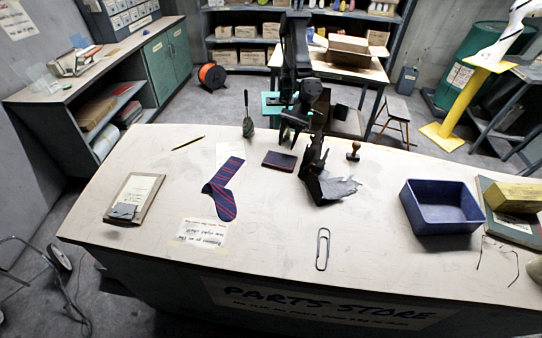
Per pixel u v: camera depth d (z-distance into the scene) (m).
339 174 0.838
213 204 0.769
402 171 0.854
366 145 0.930
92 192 0.813
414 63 2.920
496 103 2.515
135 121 2.440
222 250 0.682
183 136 0.965
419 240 0.694
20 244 1.689
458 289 0.604
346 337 1.205
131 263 0.848
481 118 2.275
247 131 0.920
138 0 2.101
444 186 0.753
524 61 1.905
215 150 0.909
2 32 1.376
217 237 0.705
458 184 0.742
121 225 0.732
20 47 1.468
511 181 0.847
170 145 0.936
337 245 0.688
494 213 0.725
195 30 3.084
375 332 1.060
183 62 2.832
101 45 2.006
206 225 0.727
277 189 0.800
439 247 0.679
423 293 0.604
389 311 0.806
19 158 1.582
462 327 0.868
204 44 2.839
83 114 1.856
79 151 1.748
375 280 0.630
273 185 0.809
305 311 0.930
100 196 0.801
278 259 0.667
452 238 0.696
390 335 1.079
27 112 1.463
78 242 0.713
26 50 1.502
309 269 0.651
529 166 2.013
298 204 0.766
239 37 2.806
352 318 0.923
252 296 0.883
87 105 1.947
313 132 2.101
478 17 2.394
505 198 0.675
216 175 0.834
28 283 1.425
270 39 2.742
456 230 0.680
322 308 0.872
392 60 2.857
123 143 0.962
